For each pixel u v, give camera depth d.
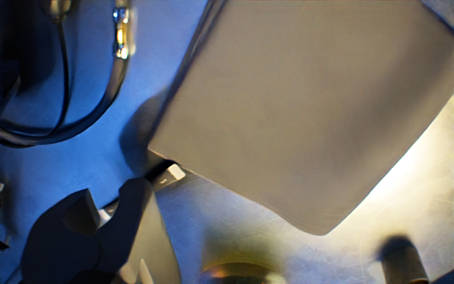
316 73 0.178
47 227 0.143
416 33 0.152
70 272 0.108
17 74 0.195
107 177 0.246
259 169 0.212
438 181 0.208
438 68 0.149
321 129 0.193
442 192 0.212
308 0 0.155
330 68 0.175
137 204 0.155
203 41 0.175
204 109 0.196
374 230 0.239
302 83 0.182
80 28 0.186
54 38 0.191
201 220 0.255
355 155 0.188
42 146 0.241
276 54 0.174
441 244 0.240
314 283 0.281
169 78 0.197
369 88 0.175
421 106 0.161
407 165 0.205
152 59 0.192
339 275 0.272
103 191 0.255
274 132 0.200
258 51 0.174
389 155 0.181
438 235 0.235
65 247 0.125
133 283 0.115
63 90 0.203
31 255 0.120
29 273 0.107
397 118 0.170
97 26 0.184
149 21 0.180
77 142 0.233
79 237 0.132
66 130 0.216
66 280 0.104
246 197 0.229
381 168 0.188
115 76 0.191
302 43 0.169
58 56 0.198
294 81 0.182
